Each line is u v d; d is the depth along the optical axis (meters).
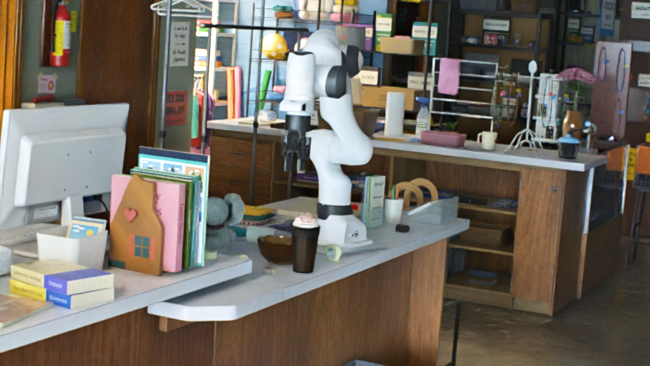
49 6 6.329
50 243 3.049
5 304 2.705
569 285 7.291
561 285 7.096
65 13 6.307
